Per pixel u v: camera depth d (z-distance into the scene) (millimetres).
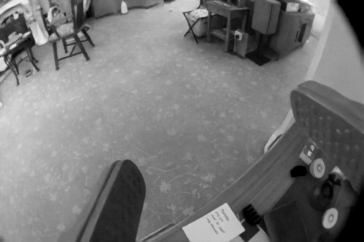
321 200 303
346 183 333
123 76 1902
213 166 1220
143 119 1513
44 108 1684
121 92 1740
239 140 1337
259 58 2028
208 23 2104
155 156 1295
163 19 2954
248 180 400
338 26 418
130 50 2259
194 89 1712
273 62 2012
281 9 1557
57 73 2094
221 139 1354
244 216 340
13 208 980
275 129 1375
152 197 1106
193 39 2376
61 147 1367
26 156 1308
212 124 1446
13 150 1348
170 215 1026
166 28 2665
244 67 1928
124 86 1794
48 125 1528
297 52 2239
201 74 1855
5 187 1091
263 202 360
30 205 1023
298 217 307
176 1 3821
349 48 418
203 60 2023
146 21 2935
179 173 1204
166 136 1398
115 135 1425
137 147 1348
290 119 919
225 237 319
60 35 1860
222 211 358
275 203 353
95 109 1618
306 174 385
